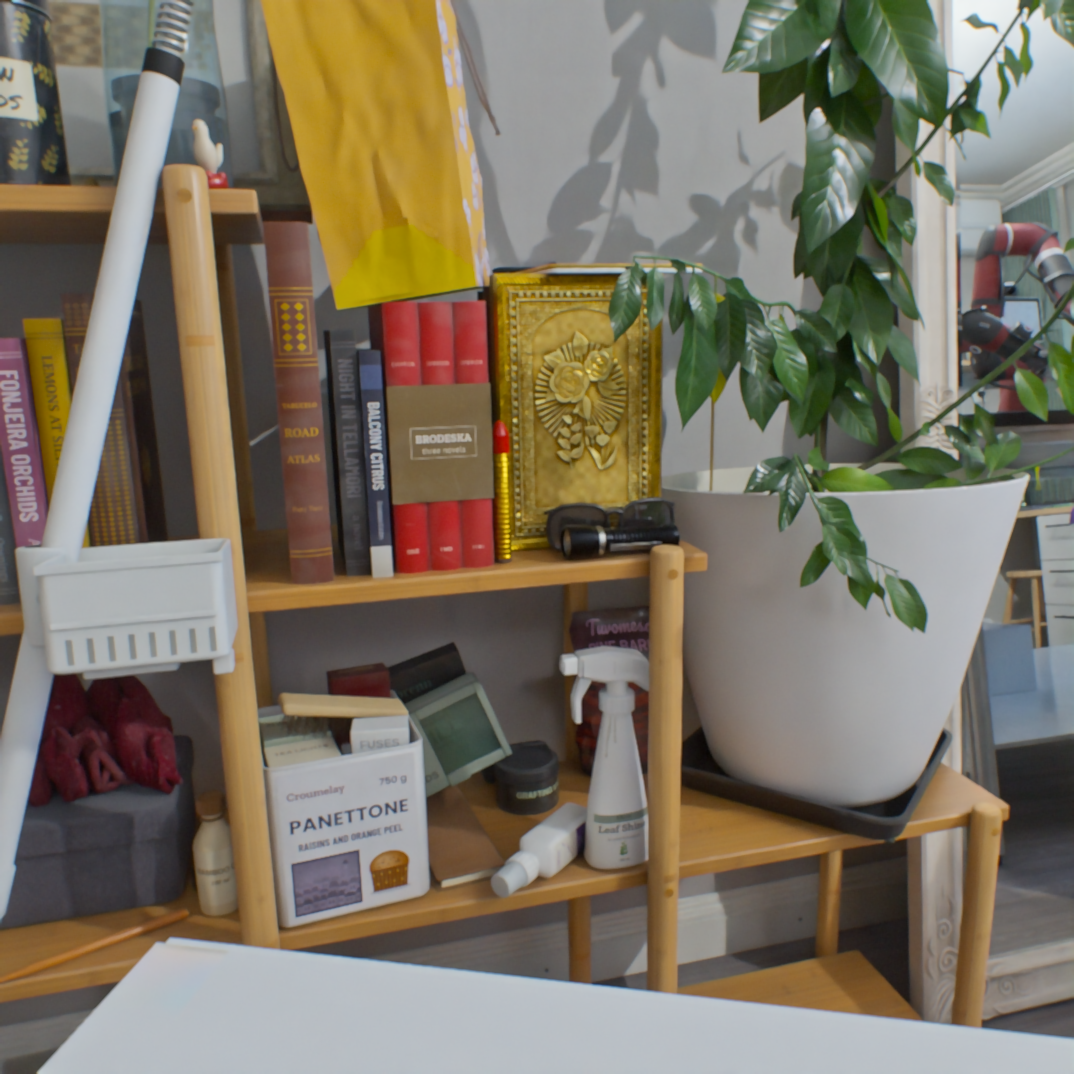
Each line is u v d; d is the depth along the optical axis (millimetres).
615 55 1103
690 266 841
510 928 1322
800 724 943
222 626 621
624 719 882
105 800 859
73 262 999
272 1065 155
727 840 956
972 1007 1027
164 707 1126
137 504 744
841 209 892
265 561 849
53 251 992
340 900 835
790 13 842
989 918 1003
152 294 1026
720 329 802
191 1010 168
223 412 692
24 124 668
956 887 1242
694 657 1022
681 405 785
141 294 1024
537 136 1100
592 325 842
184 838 912
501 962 1312
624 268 826
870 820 935
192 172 649
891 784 984
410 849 850
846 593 872
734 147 1166
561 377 845
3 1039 1153
